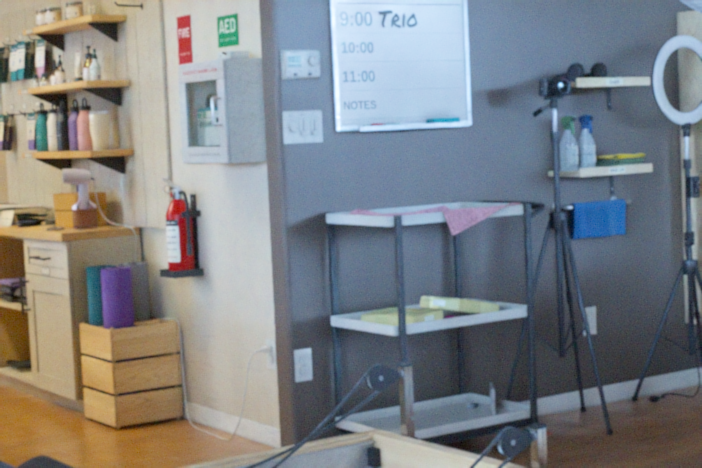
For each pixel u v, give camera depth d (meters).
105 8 6.266
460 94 5.383
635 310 5.961
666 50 5.720
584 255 5.785
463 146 5.412
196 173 5.711
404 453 3.279
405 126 5.165
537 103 5.612
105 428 5.816
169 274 5.678
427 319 4.921
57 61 6.767
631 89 5.898
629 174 5.910
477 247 5.470
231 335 5.575
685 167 5.817
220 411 5.703
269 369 5.347
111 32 6.163
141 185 6.101
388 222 4.696
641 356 5.992
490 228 5.502
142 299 5.994
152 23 5.891
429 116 5.305
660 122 6.001
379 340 5.228
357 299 5.166
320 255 5.069
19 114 7.150
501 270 5.542
